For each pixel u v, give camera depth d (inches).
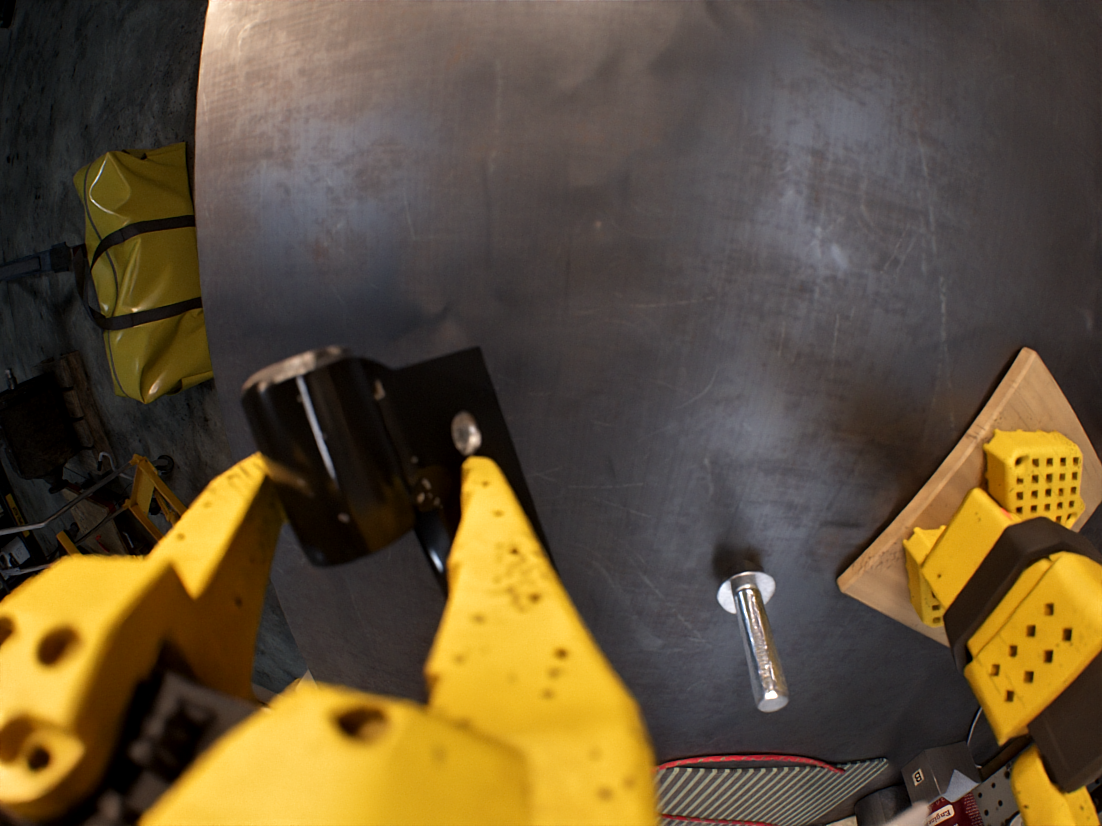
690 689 8.94
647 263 5.51
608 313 5.87
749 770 10.43
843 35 3.70
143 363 37.78
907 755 9.94
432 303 6.17
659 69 4.43
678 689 8.99
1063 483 4.46
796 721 9.20
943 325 5.01
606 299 5.79
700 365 5.96
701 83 4.42
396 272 6.05
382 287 6.17
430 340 6.41
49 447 49.99
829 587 7.21
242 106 5.15
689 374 6.04
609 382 6.27
